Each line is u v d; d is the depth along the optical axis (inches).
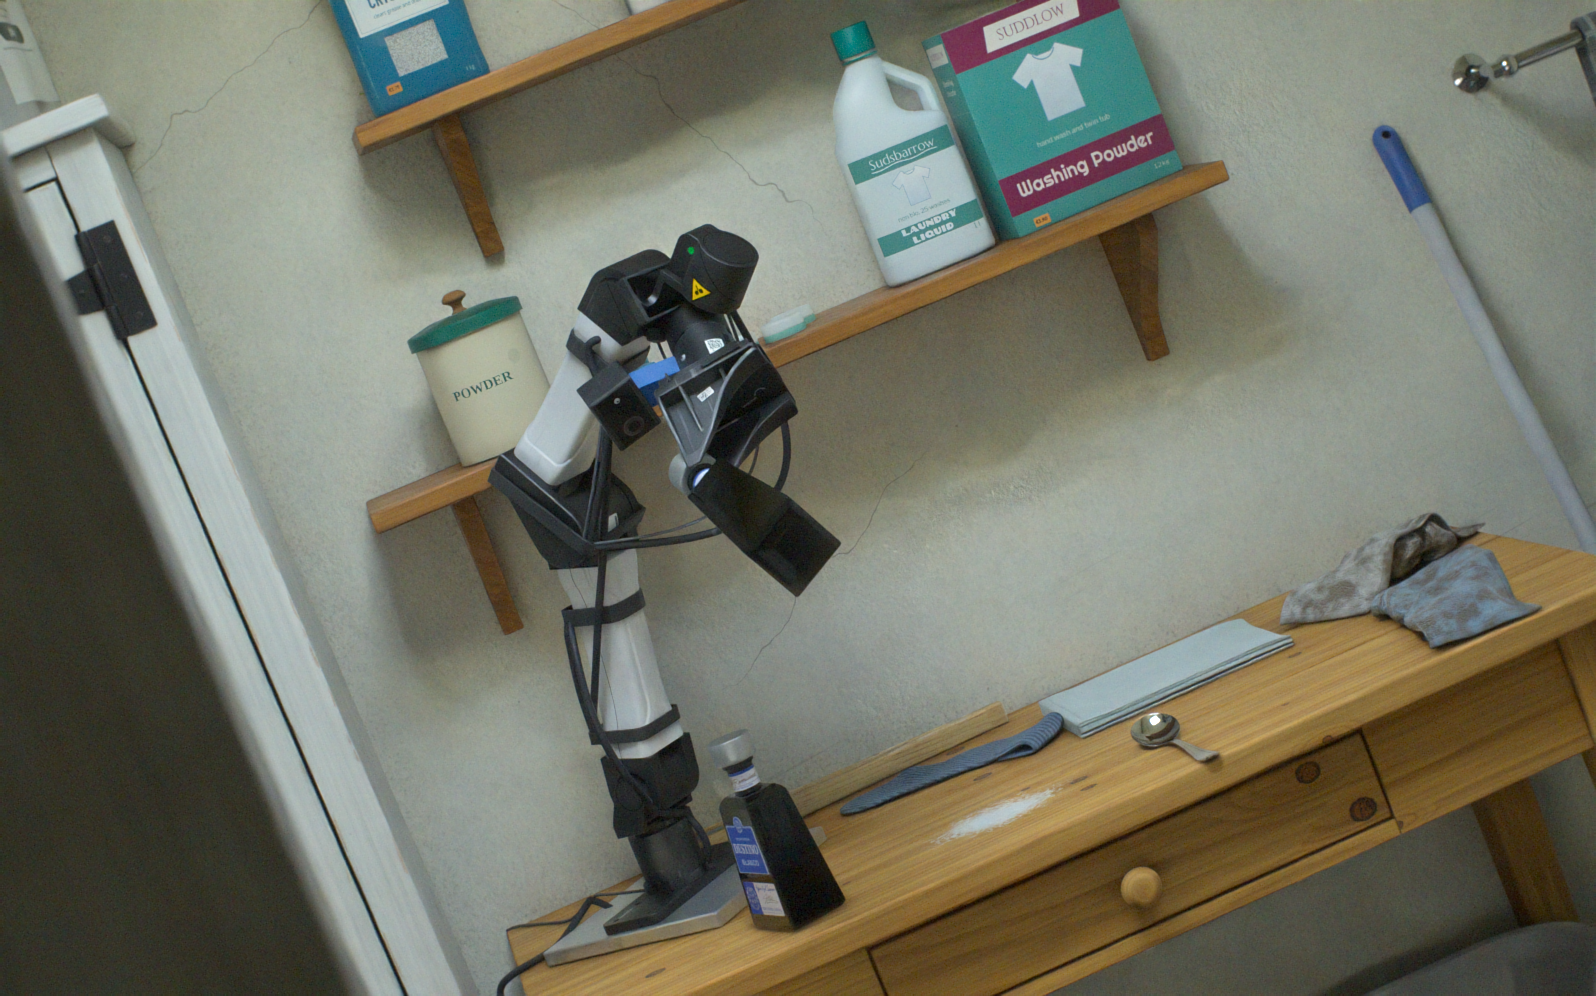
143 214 122.79
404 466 129.46
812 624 132.51
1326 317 135.26
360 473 129.19
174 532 111.04
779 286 131.46
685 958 115.06
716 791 132.28
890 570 132.90
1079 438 133.85
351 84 128.22
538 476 118.50
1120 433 134.12
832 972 112.99
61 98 126.42
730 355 109.59
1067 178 128.31
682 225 130.68
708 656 131.90
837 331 123.98
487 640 130.41
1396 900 137.30
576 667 119.16
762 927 115.06
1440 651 115.02
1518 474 137.04
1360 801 115.66
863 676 132.98
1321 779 115.37
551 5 129.30
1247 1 133.90
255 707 111.84
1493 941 133.85
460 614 130.17
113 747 18.98
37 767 18.91
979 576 133.52
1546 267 136.70
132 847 19.03
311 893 19.25
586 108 129.77
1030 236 126.40
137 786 19.01
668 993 111.18
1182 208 133.98
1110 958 114.59
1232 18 133.84
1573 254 136.86
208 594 111.35
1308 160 134.73
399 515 121.71
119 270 110.11
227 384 128.13
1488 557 117.97
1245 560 135.32
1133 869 113.49
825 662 132.69
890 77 127.85
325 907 19.39
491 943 131.16
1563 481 130.96
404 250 128.95
